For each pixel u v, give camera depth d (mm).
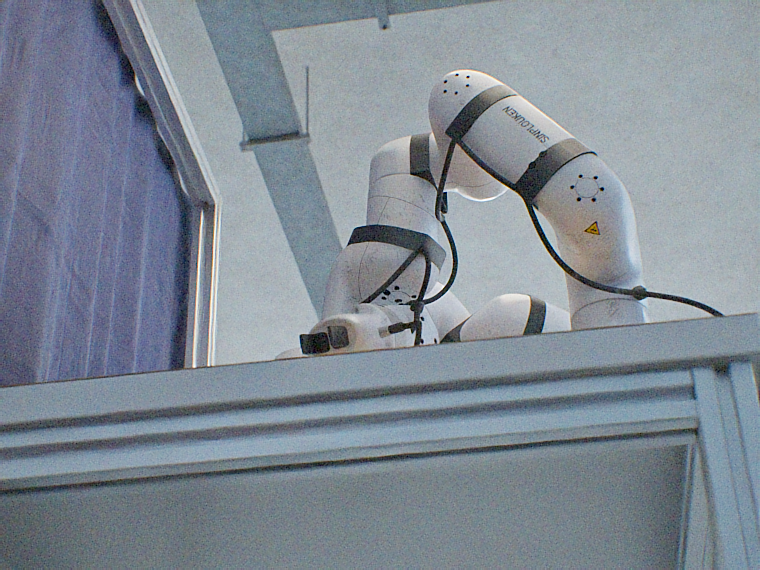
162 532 1224
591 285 1313
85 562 1279
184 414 1037
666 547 1282
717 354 984
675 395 993
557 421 985
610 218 1307
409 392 1018
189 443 1033
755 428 959
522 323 1582
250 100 4038
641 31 4231
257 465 1017
